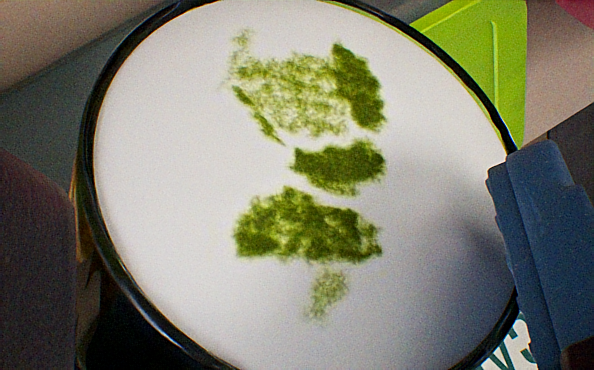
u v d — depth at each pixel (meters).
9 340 0.051
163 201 0.166
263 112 0.178
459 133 0.190
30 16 0.461
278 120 0.179
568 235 0.144
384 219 0.175
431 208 0.179
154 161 0.169
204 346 0.162
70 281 0.059
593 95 0.814
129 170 0.168
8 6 0.449
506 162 0.162
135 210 0.166
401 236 0.175
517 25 0.480
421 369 0.171
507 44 0.490
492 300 0.180
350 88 0.186
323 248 0.169
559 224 0.146
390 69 0.191
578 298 0.135
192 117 0.173
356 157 0.179
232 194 0.168
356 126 0.182
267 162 0.172
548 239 0.145
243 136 0.173
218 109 0.175
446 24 0.451
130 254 0.164
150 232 0.165
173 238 0.164
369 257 0.171
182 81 0.177
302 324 0.164
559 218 0.147
